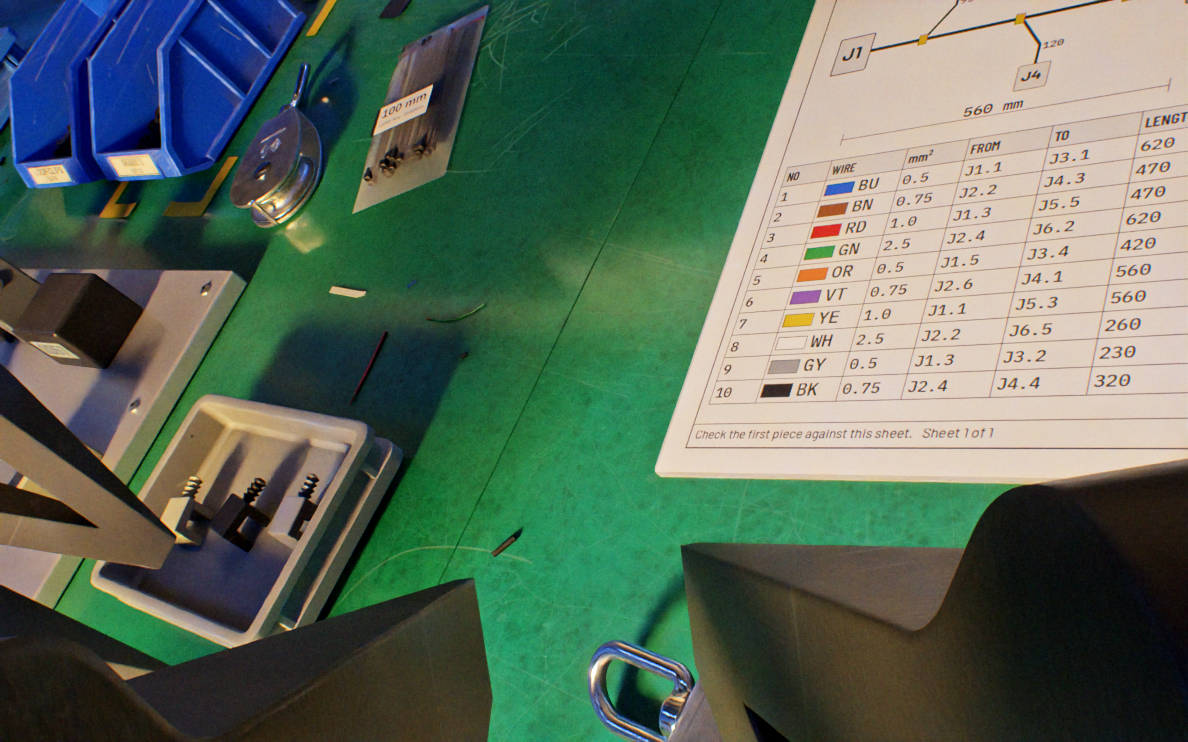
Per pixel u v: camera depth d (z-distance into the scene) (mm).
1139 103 487
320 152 842
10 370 902
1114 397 428
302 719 64
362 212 776
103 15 1000
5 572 756
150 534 336
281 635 85
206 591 646
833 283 526
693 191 611
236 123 933
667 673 444
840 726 67
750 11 662
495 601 541
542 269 645
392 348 682
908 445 464
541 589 530
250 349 764
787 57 624
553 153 694
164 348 793
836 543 461
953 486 447
